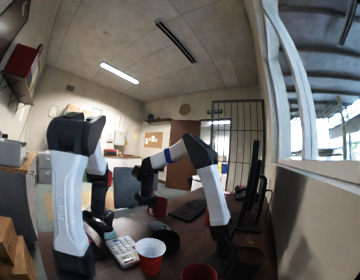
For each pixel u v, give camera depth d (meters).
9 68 0.366
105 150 3.557
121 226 0.460
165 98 4.578
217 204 0.350
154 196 0.567
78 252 0.126
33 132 1.927
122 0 0.990
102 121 0.258
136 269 0.238
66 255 0.117
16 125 1.060
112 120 3.999
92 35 1.550
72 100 2.812
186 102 4.052
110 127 3.945
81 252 0.130
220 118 3.359
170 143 3.701
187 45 1.958
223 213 0.333
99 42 1.769
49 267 0.111
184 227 0.527
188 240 0.422
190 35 1.707
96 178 0.373
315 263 0.064
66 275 0.096
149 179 0.531
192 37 1.730
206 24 1.433
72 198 0.156
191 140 0.410
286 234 0.261
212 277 0.178
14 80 0.473
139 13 1.264
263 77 1.307
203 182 0.387
